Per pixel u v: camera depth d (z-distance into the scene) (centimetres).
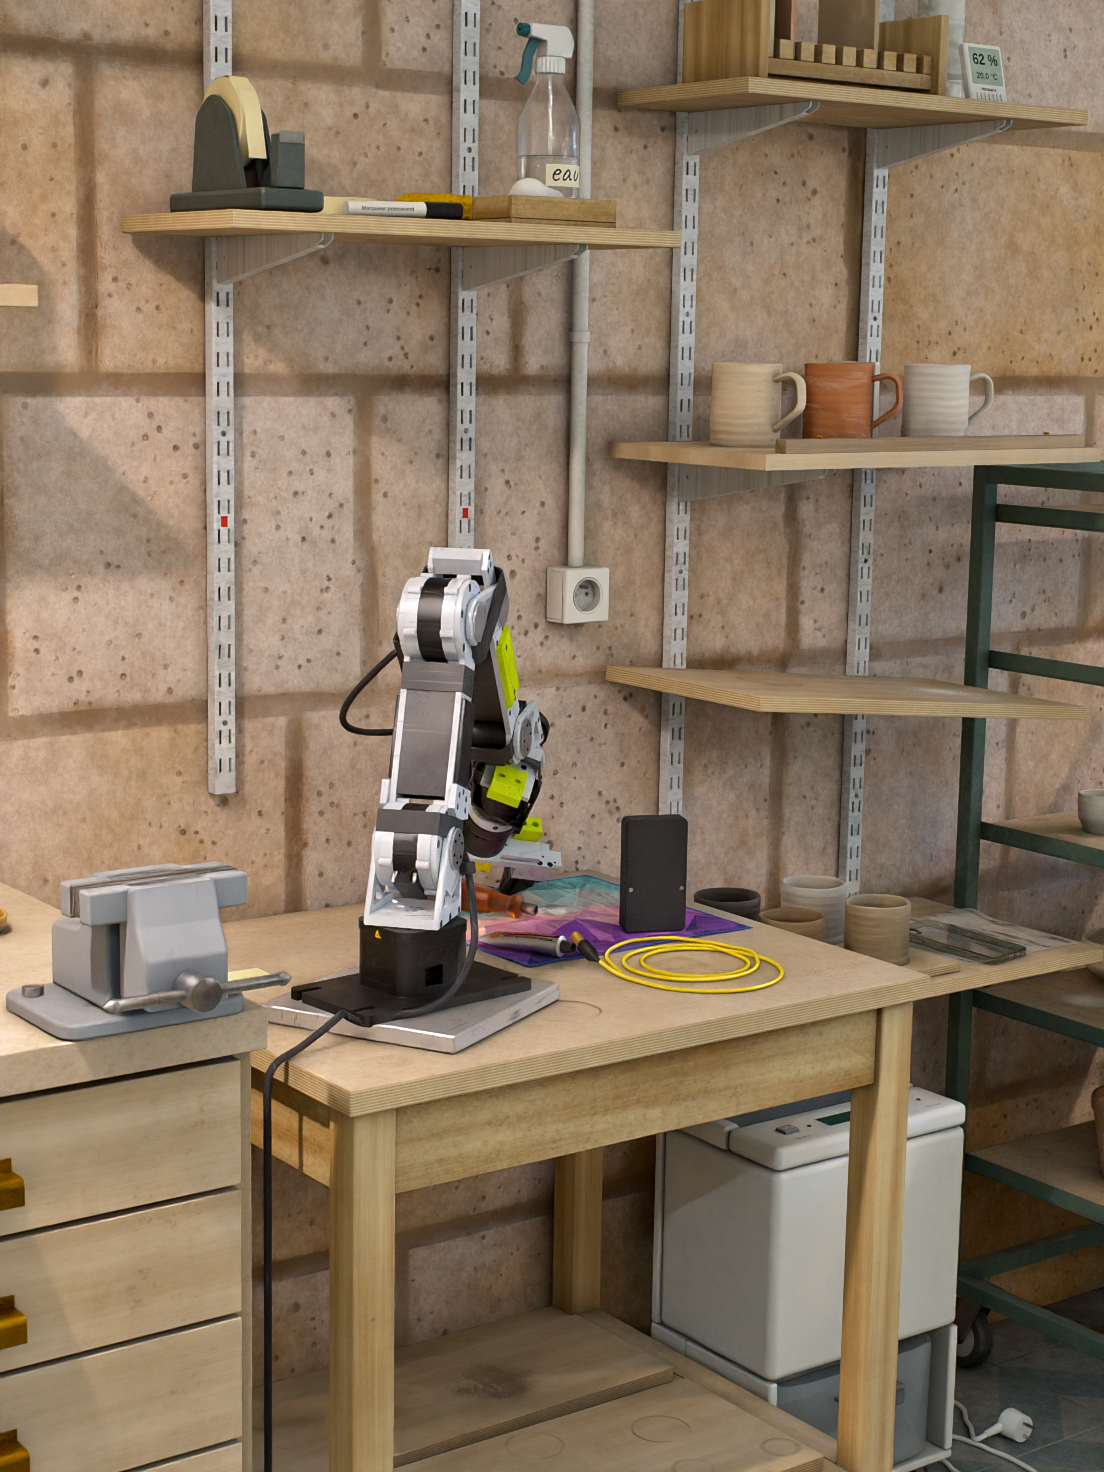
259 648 269.9
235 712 269.4
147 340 256.6
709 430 304.1
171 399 259.3
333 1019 224.1
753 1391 289.4
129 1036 194.2
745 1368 291.5
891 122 300.6
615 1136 233.5
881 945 292.5
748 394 283.8
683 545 302.0
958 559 333.9
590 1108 231.1
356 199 251.9
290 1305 285.7
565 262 287.0
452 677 236.8
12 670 253.1
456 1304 300.4
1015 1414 322.9
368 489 275.6
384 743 281.8
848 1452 262.4
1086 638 352.3
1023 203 331.5
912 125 304.4
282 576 270.3
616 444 291.3
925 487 328.0
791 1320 287.4
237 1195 203.9
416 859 231.6
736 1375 291.8
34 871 257.6
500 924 270.9
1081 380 343.9
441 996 230.4
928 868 339.4
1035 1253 352.0
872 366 294.3
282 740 273.6
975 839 331.5
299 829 277.1
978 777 330.1
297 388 268.2
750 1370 290.2
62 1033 191.1
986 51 296.6
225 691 266.2
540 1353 287.0
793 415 284.0
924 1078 345.2
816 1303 289.5
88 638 257.4
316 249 243.3
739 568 310.6
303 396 268.7
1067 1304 369.3
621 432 295.8
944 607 333.7
